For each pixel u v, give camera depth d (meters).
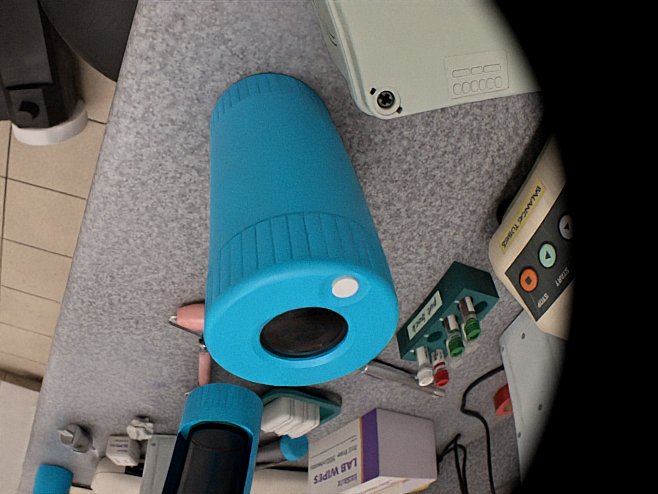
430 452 0.351
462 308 0.211
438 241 0.214
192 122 0.207
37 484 0.678
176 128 0.212
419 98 0.112
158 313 0.325
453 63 0.097
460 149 0.166
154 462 0.472
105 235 0.278
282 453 0.420
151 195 0.247
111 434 0.527
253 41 0.168
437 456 0.441
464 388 0.322
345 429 0.409
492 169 0.164
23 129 1.084
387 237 0.225
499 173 0.163
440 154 0.174
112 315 0.338
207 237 0.261
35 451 0.653
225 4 0.158
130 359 0.381
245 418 0.286
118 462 0.523
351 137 0.187
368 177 0.201
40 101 0.990
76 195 1.465
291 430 0.370
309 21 0.152
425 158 0.179
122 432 0.515
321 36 0.155
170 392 0.413
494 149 0.155
